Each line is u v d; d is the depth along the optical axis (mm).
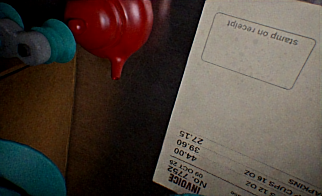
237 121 311
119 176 404
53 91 330
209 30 285
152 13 277
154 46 314
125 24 259
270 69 279
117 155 392
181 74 315
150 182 389
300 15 254
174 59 311
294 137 296
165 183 378
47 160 59
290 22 258
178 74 316
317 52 260
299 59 267
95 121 383
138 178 394
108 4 246
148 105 345
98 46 256
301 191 315
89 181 428
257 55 278
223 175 343
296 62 269
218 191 353
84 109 382
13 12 209
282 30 262
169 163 364
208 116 321
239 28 274
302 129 290
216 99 310
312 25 254
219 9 274
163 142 356
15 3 334
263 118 300
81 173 428
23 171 57
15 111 282
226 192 350
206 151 339
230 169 336
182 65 310
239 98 300
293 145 300
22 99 285
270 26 265
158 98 337
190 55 301
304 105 281
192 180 361
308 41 259
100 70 350
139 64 328
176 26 296
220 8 273
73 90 372
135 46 276
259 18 265
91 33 246
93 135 393
